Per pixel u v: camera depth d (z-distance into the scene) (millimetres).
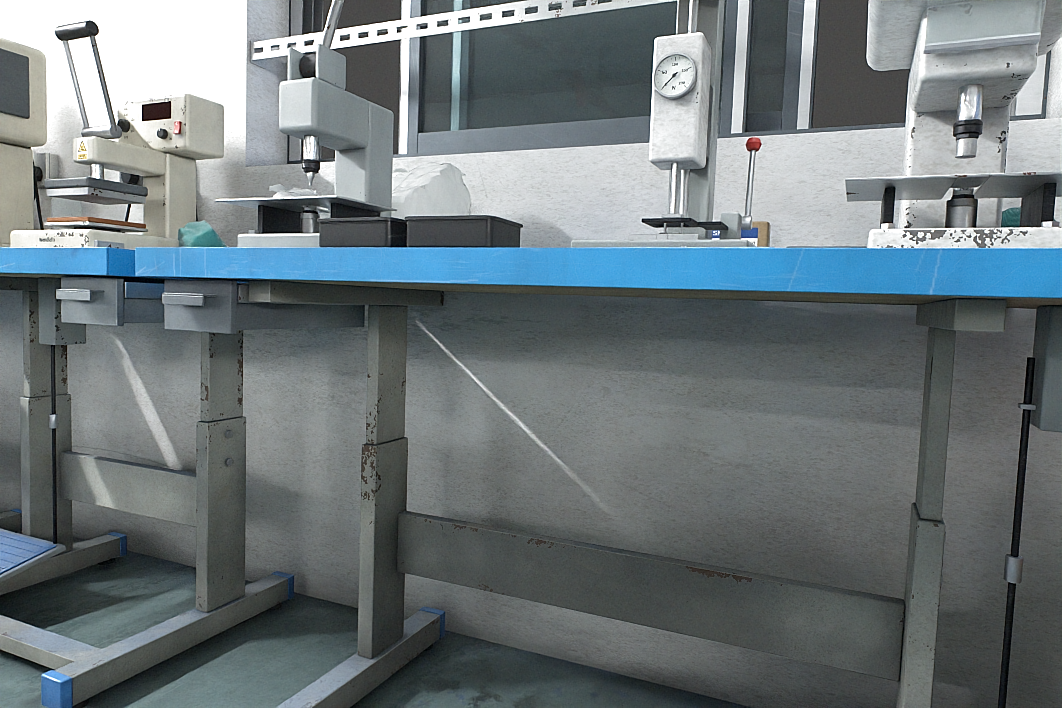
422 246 833
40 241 1383
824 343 1200
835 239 1185
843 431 1194
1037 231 661
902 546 1167
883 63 882
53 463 1563
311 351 1647
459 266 797
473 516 1493
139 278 1215
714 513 1288
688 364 1294
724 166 1252
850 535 1198
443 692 1291
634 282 717
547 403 1412
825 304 1196
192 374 1806
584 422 1382
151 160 1526
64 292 1086
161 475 1567
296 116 1027
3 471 2150
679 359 1300
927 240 698
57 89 1964
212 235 1423
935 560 899
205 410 1414
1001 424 1102
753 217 1236
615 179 1333
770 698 1264
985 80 705
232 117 1710
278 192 1458
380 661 1279
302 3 1779
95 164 1443
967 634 1135
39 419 1658
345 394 1613
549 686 1324
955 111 811
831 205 1185
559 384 1399
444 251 804
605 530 1375
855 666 1009
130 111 1579
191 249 964
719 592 1082
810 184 1196
